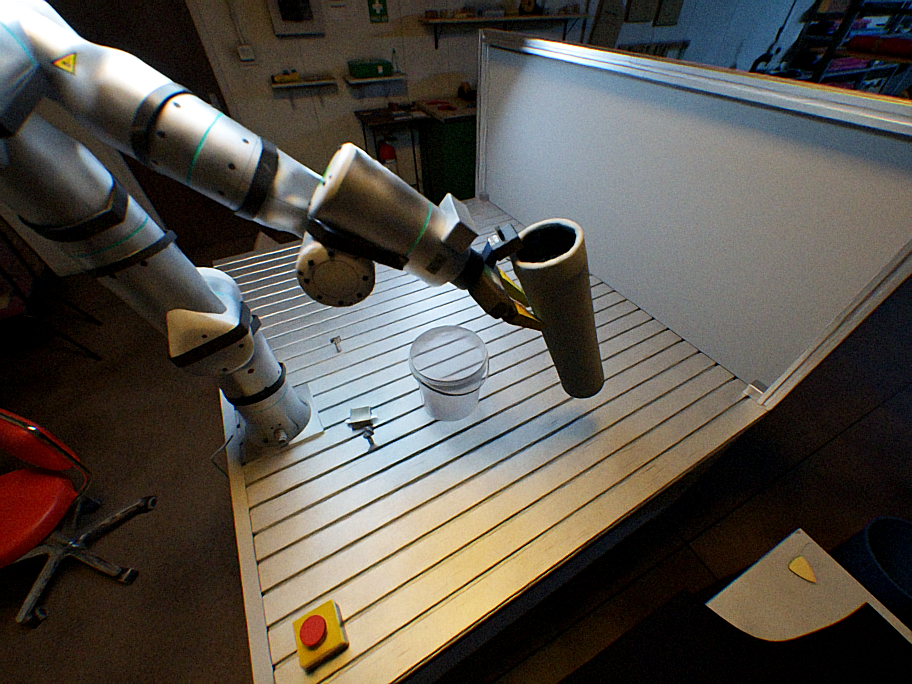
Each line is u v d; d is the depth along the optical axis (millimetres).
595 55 1064
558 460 888
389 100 3131
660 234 1129
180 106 422
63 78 390
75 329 2442
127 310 2584
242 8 2407
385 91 3072
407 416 975
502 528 778
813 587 778
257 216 501
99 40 2231
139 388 2096
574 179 1354
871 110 650
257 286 1380
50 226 428
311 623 599
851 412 2004
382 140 3213
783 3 4358
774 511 1629
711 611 747
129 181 2696
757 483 1719
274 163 473
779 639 716
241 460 887
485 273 537
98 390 2084
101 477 1723
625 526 1374
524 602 1205
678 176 1019
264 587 701
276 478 853
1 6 359
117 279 491
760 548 1523
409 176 3628
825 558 817
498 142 1672
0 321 1896
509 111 1532
